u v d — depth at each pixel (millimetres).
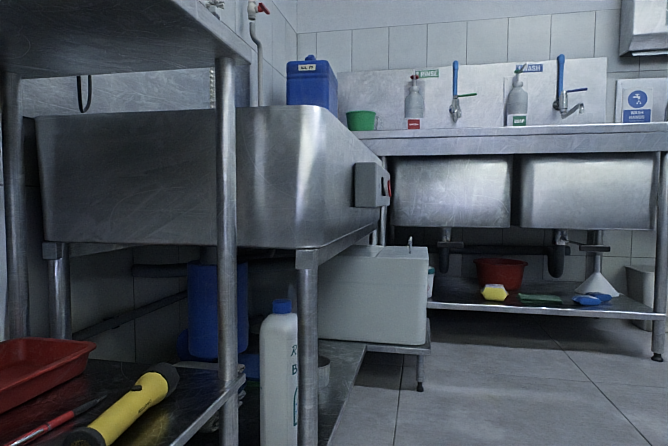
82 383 601
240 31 1634
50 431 477
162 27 487
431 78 2209
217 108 594
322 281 1307
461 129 1589
